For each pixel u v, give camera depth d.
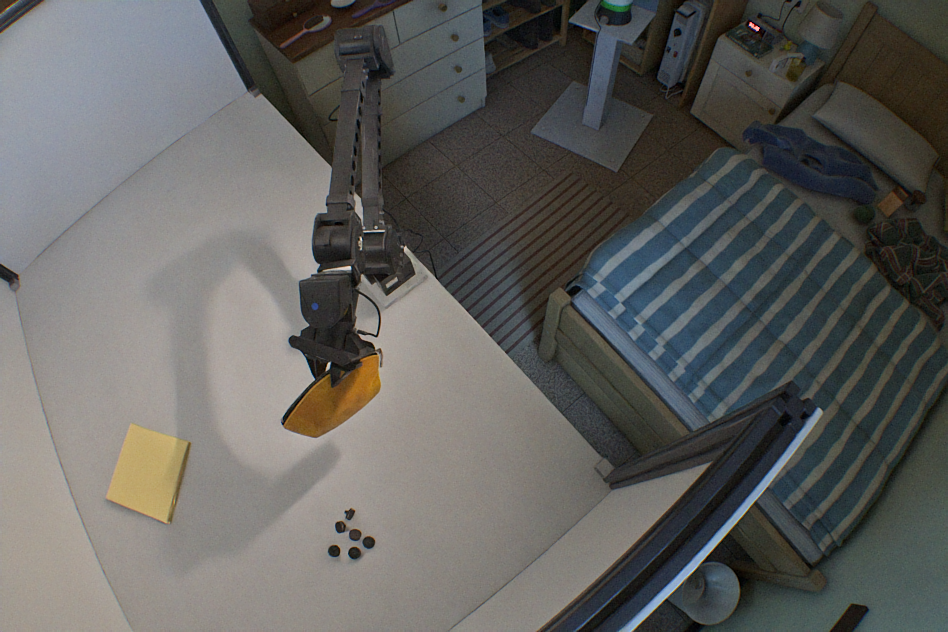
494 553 0.868
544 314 2.027
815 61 1.837
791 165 1.548
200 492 0.945
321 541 0.896
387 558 0.877
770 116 1.966
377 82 0.868
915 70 1.454
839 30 1.671
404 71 1.959
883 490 1.201
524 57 2.566
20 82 0.885
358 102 0.755
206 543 0.902
